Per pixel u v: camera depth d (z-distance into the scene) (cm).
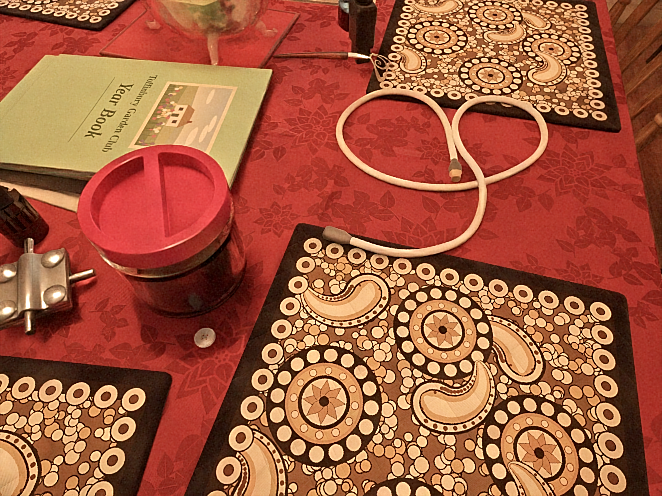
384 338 37.0
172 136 49.3
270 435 32.6
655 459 31.9
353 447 32.1
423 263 41.3
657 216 140.7
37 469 31.4
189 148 35.1
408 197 46.6
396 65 59.9
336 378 35.1
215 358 36.5
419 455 31.8
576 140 51.7
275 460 31.7
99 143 48.6
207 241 31.5
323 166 49.3
